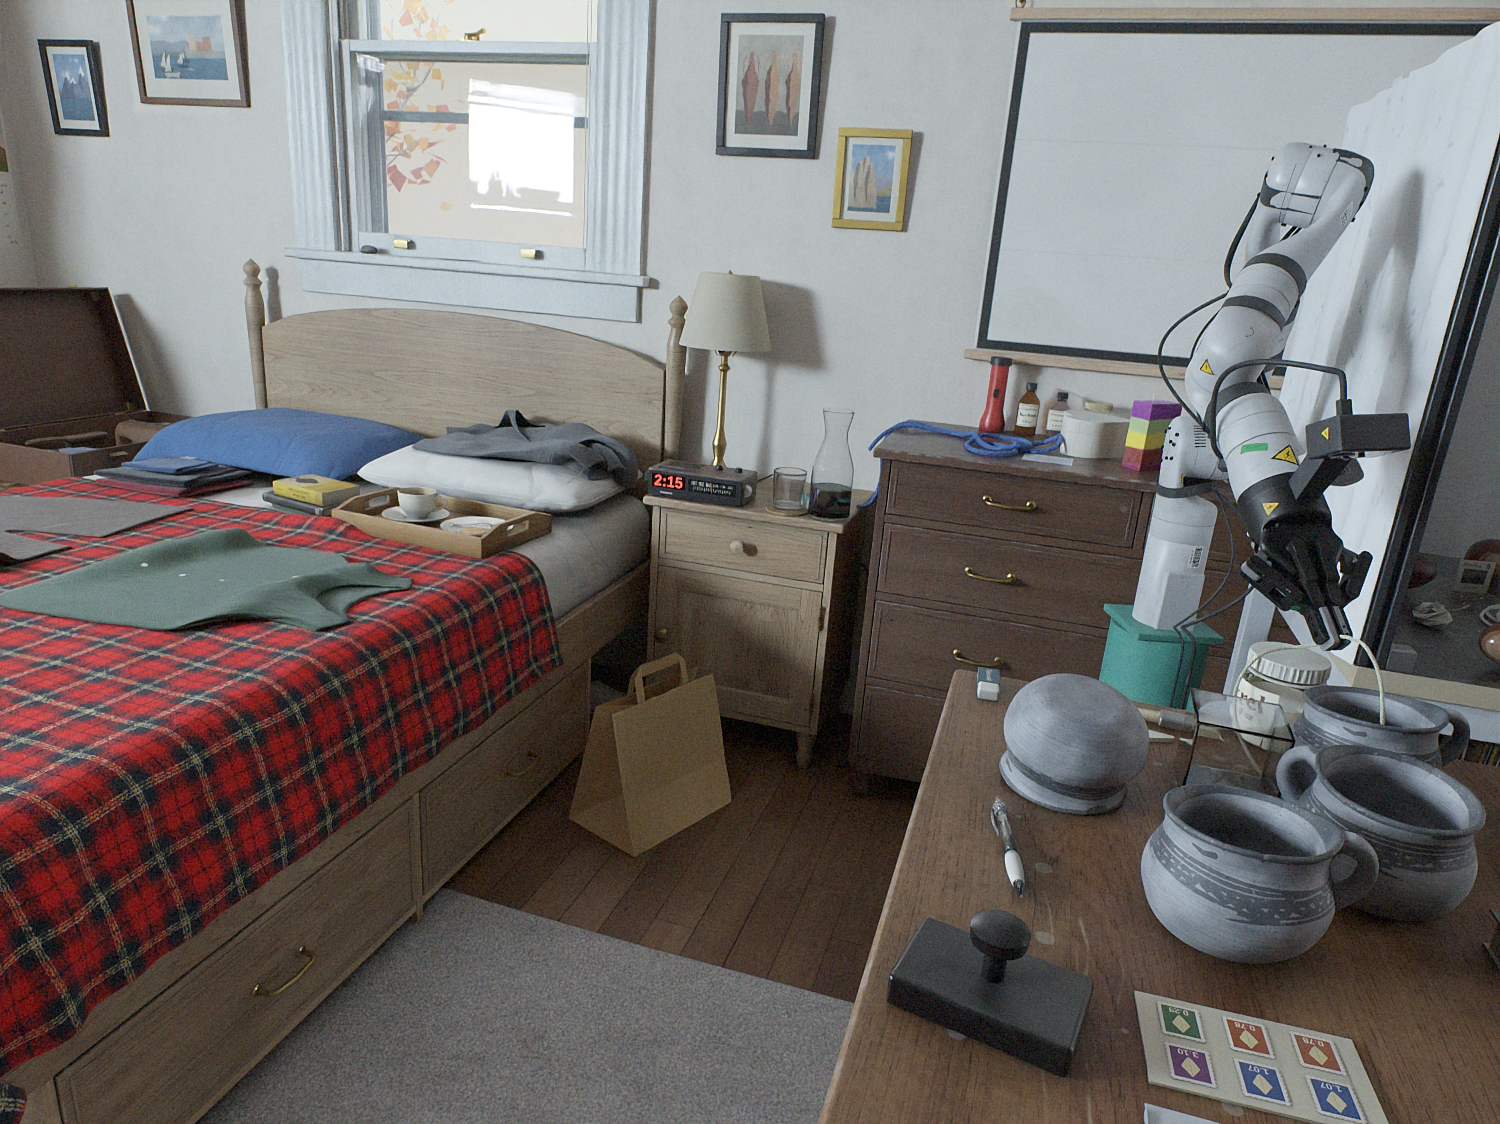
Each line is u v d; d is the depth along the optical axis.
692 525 2.373
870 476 2.617
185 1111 1.329
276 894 1.434
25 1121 1.138
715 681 2.479
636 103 2.521
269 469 2.499
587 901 1.923
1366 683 1.175
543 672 2.071
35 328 2.982
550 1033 1.588
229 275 3.071
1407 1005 0.627
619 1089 1.491
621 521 2.527
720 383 2.542
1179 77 2.147
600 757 2.130
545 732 2.204
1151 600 1.556
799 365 2.594
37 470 2.640
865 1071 0.544
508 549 2.147
